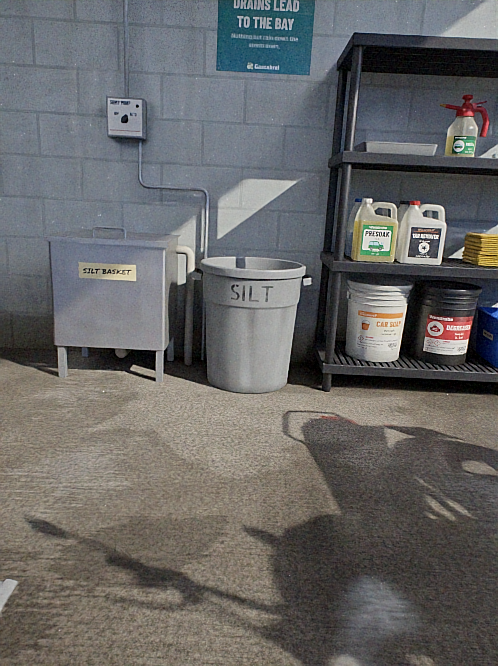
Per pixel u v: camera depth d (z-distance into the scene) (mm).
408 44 2102
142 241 2310
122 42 2517
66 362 2509
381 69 2518
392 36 2095
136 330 2427
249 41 2508
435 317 2483
